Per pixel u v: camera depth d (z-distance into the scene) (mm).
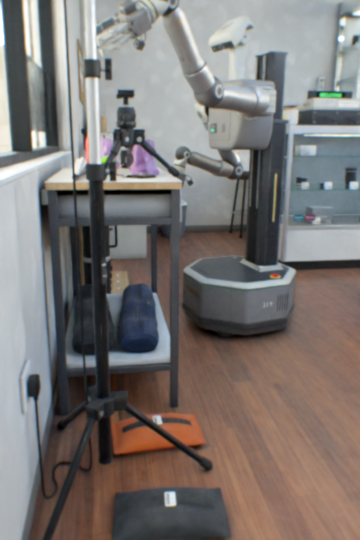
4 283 854
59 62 2521
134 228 3318
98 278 1045
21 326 1002
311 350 1928
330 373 1740
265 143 1936
